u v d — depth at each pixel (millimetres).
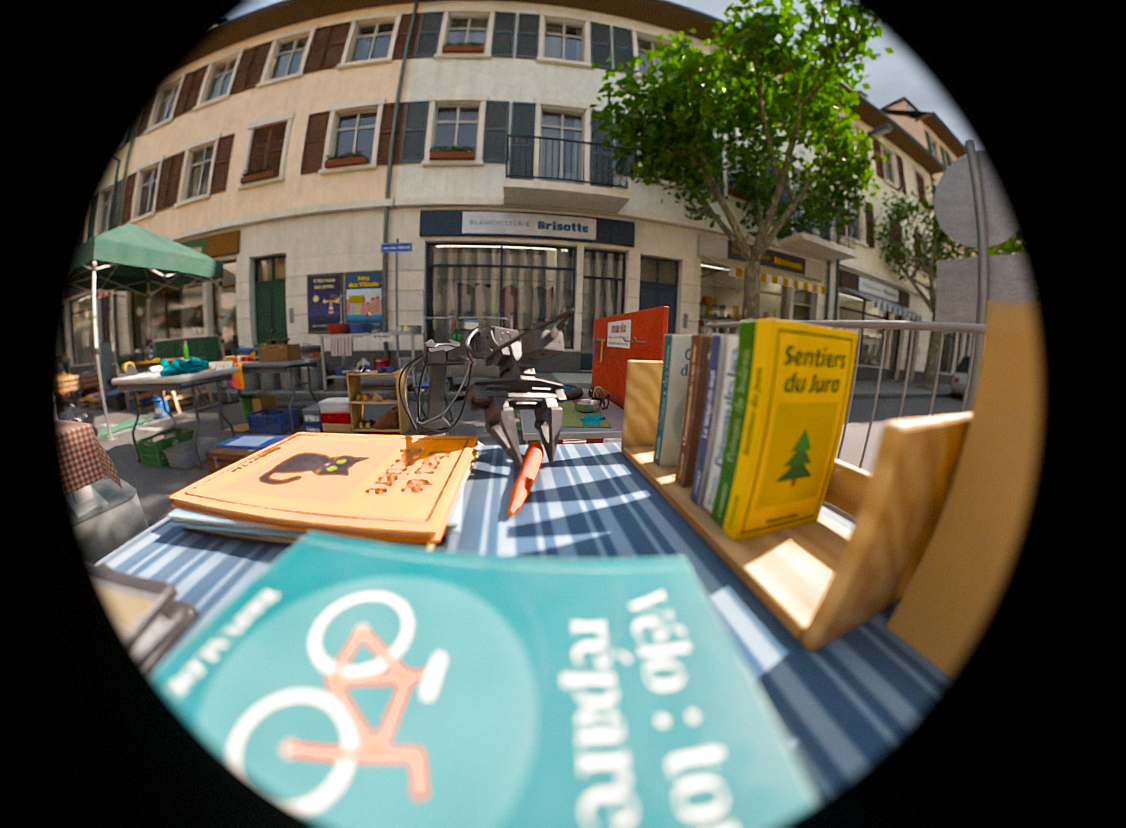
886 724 68
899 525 112
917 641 99
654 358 993
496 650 94
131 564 125
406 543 212
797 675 114
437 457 335
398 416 2669
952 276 1018
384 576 125
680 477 335
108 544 546
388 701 69
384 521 207
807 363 206
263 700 55
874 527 107
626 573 136
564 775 53
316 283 5777
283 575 111
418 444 372
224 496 200
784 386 206
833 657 118
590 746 61
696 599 116
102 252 1365
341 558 131
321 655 79
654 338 990
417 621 103
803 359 204
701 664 85
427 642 94
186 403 3153
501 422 379
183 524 170
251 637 76
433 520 215
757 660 131
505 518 289
